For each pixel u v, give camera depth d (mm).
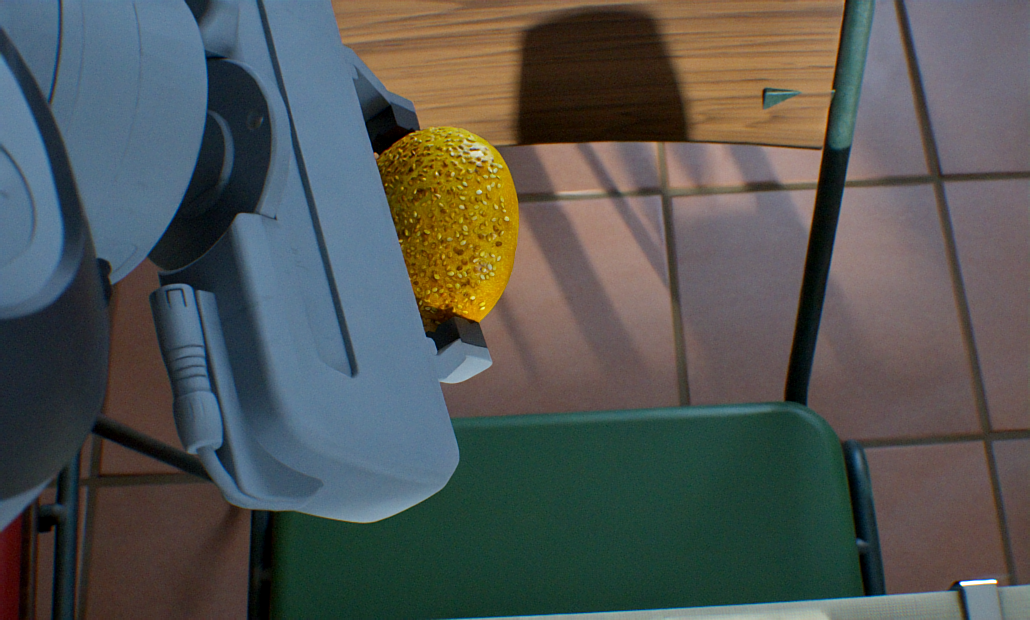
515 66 729
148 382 1411
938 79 1538
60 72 299
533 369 1401
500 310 1432
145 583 1317
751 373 1389
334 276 388
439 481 387
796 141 758
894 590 1284
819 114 740
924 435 1352
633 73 733
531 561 839
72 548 920
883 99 1530
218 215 380
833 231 810
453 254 443
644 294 1434
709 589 827
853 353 1394
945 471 1333
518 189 1496
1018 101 1521
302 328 365
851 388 1377
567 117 758
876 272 1433
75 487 940
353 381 373
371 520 401
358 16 694
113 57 311
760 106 743
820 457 861
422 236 444
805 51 709
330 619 828
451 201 442
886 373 1382
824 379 1382
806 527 841
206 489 1359
